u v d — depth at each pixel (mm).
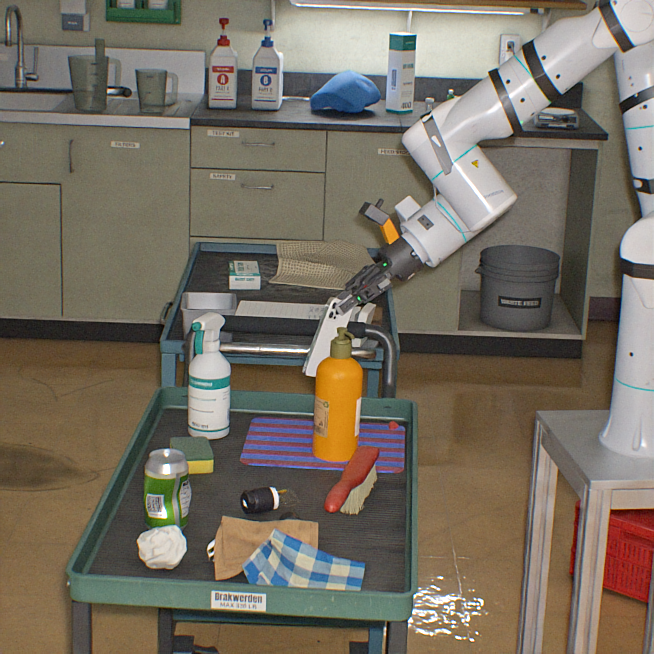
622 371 2664
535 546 2914
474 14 6073
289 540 2229
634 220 6312
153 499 2296
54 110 5595
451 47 6112
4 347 5780
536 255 6001
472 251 6327
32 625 3694
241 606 2091
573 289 6026
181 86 6142
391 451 2678
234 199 5643
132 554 2248
